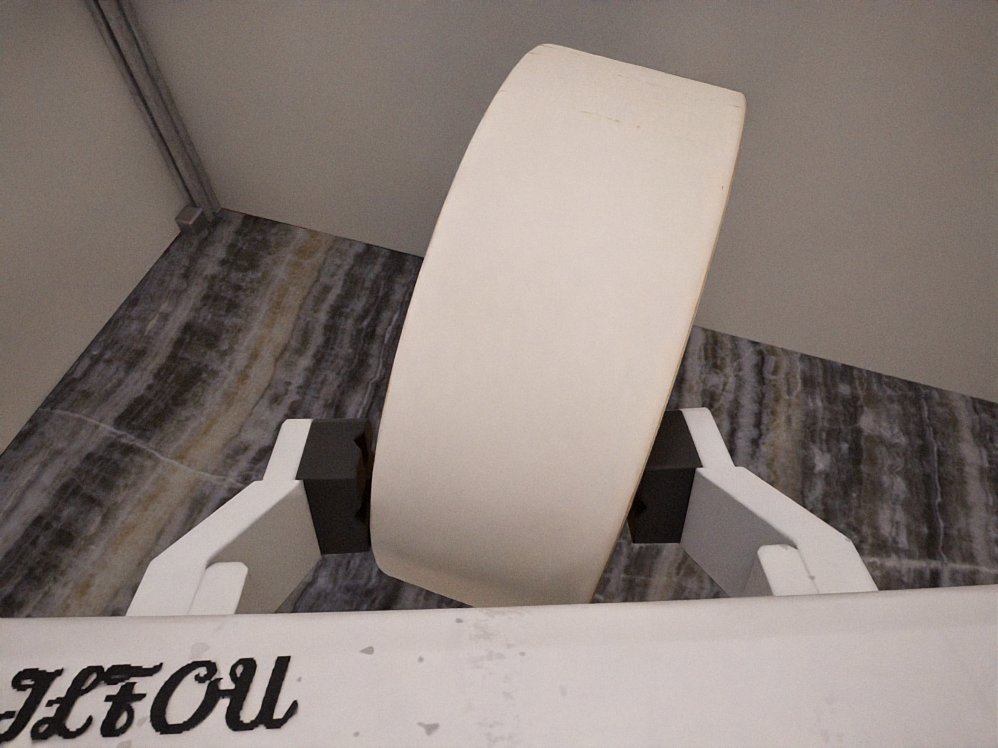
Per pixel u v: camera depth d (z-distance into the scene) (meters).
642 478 0.111
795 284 0.489
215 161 0.590
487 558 0.109
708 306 0.535
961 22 0.323
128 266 0.574
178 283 0.590
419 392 0.099
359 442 0.117
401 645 0.074
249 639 0.075
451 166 0.507
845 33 0.345
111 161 0.527
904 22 0.332
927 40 0.334
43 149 0.468
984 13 0.316
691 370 0.535
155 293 0.585
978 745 0.064
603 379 0.094
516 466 0.099
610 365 0.094
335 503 0.111
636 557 0.454
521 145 0.101
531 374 0.095
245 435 0.508
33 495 0.482
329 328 0.561
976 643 0.073
